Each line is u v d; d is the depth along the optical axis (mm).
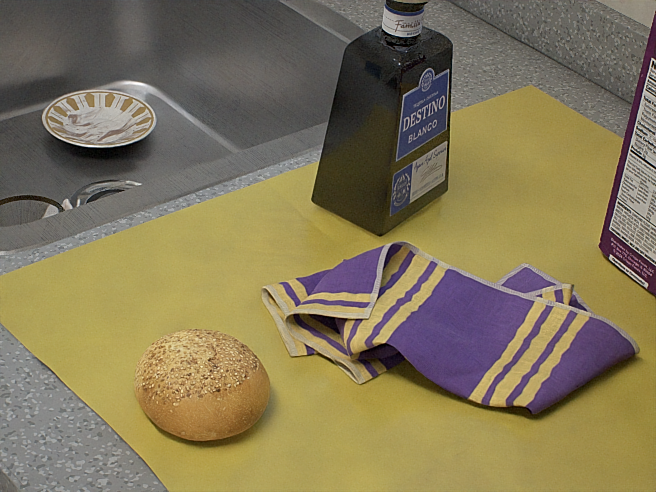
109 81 1417
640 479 780
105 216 940
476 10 1236
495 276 924
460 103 1111
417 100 912
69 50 1371
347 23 1204
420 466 770
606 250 946
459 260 936
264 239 936
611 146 1072
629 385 843
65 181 1273
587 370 826
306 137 1045
